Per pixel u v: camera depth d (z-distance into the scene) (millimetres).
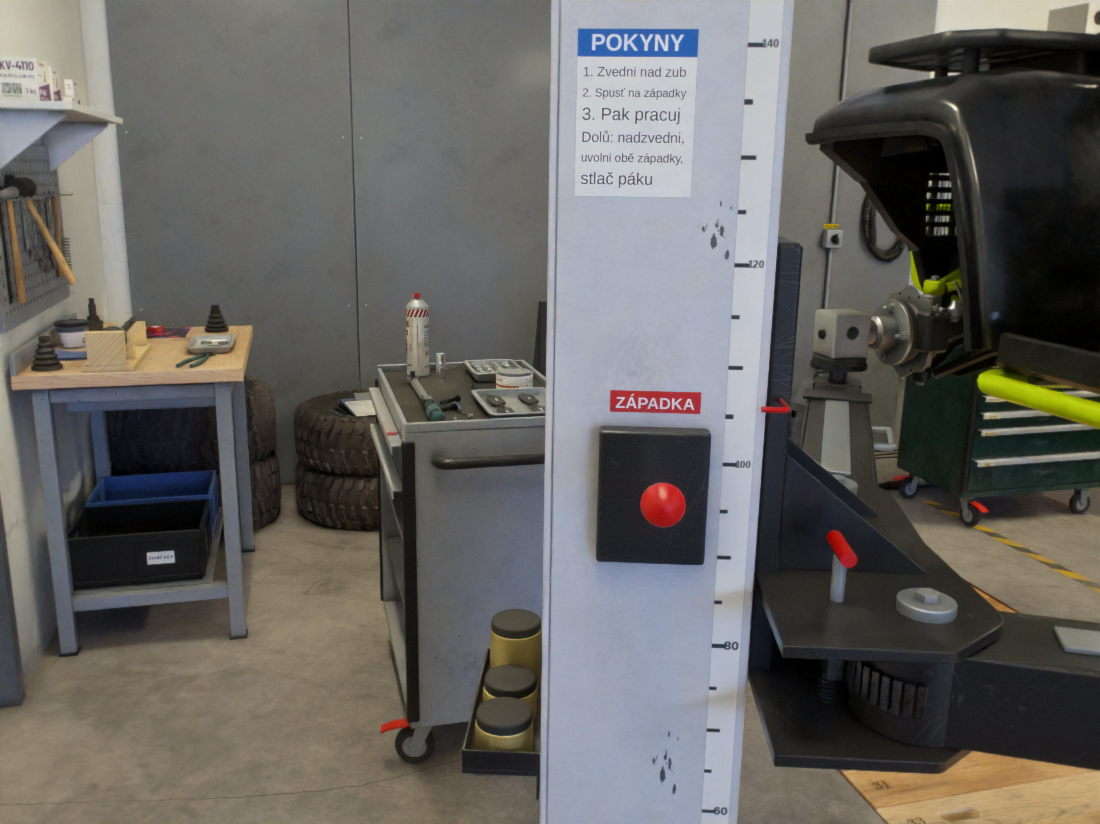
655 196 904
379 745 2470
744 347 932
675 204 905
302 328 4373
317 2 4078
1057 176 1760
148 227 4113
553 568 998
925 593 928
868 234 4952
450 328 4547
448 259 4470
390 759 2412
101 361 2717
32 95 2548
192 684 2752
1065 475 4159
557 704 1034
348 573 3531
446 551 2223
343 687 2747
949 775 2380
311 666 2861
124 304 4187
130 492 3520
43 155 3132
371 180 4301
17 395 2770
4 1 2825
